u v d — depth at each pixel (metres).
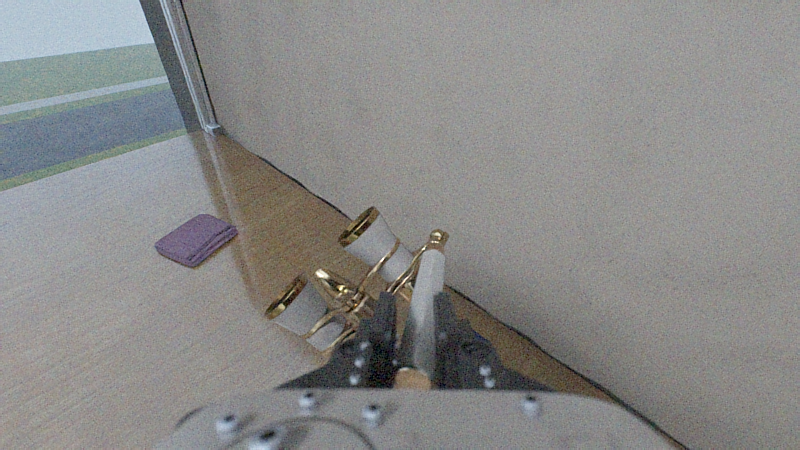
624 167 0.352
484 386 0.086
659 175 0.340
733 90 0.277
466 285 0.612
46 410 0.416
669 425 0.484
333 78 0.561
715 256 0.341
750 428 0.410
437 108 0.464
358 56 0.499
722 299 0.361
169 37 1.261
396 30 0.435
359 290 0.189
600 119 0.343
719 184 0.310
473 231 0.530
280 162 0.813
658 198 0.350
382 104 0.513
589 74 0.332
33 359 0.455
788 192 0.284
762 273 0.327
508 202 0.466
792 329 0.335
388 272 0.206
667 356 0.436
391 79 0.479
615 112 0.332
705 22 0.264
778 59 0.253
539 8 0.327
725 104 0.284
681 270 0.368
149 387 0.449
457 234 0.554
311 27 0.531
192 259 0.590
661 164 0.334
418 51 0.433
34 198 0.663
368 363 0.096
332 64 0.547
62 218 0.636
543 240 0.457
